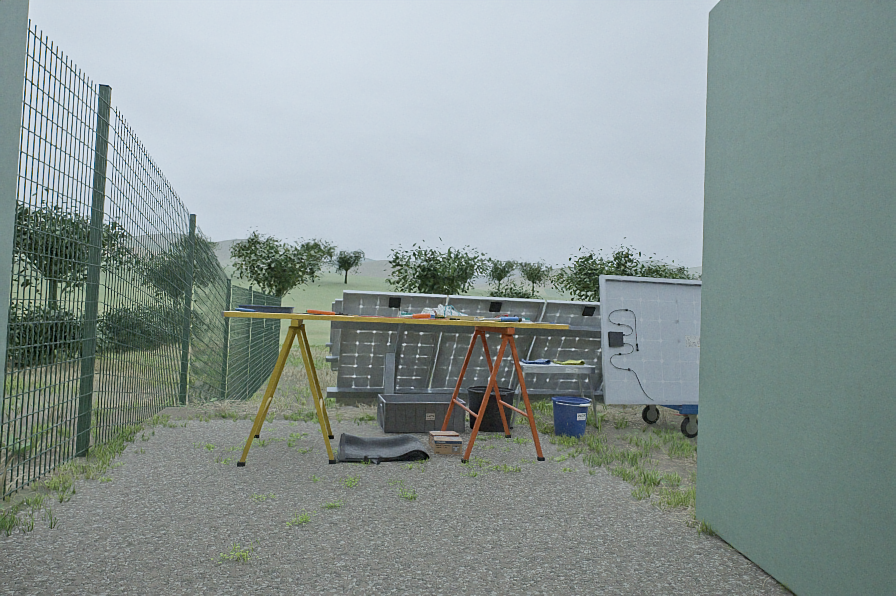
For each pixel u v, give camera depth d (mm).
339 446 3544
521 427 4538
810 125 1872
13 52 1912
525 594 1797
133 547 2023
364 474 3048
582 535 2310
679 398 4516
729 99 2397
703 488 2477
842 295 1695
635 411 5605
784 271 1976
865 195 1621
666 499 2747
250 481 2844
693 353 4609
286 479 2902
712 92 2547
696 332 4647
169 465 3066
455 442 3578
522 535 2284
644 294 4604
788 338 1939
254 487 2752
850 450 1637
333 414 4712
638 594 1828
